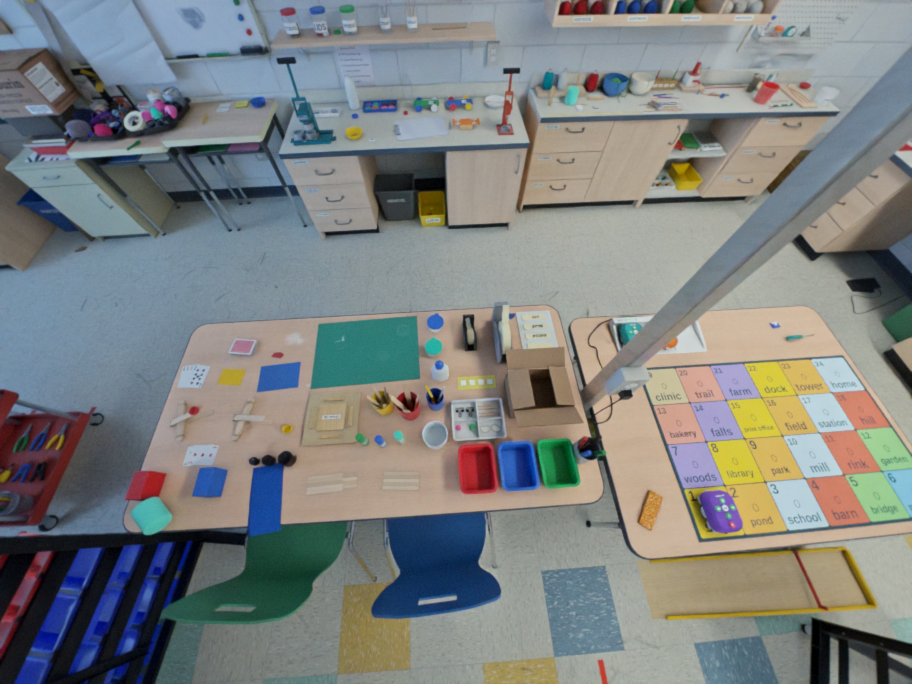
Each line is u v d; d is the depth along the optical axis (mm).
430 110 2108
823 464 1133
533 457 988
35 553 924
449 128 1999
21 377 1971
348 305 2223
